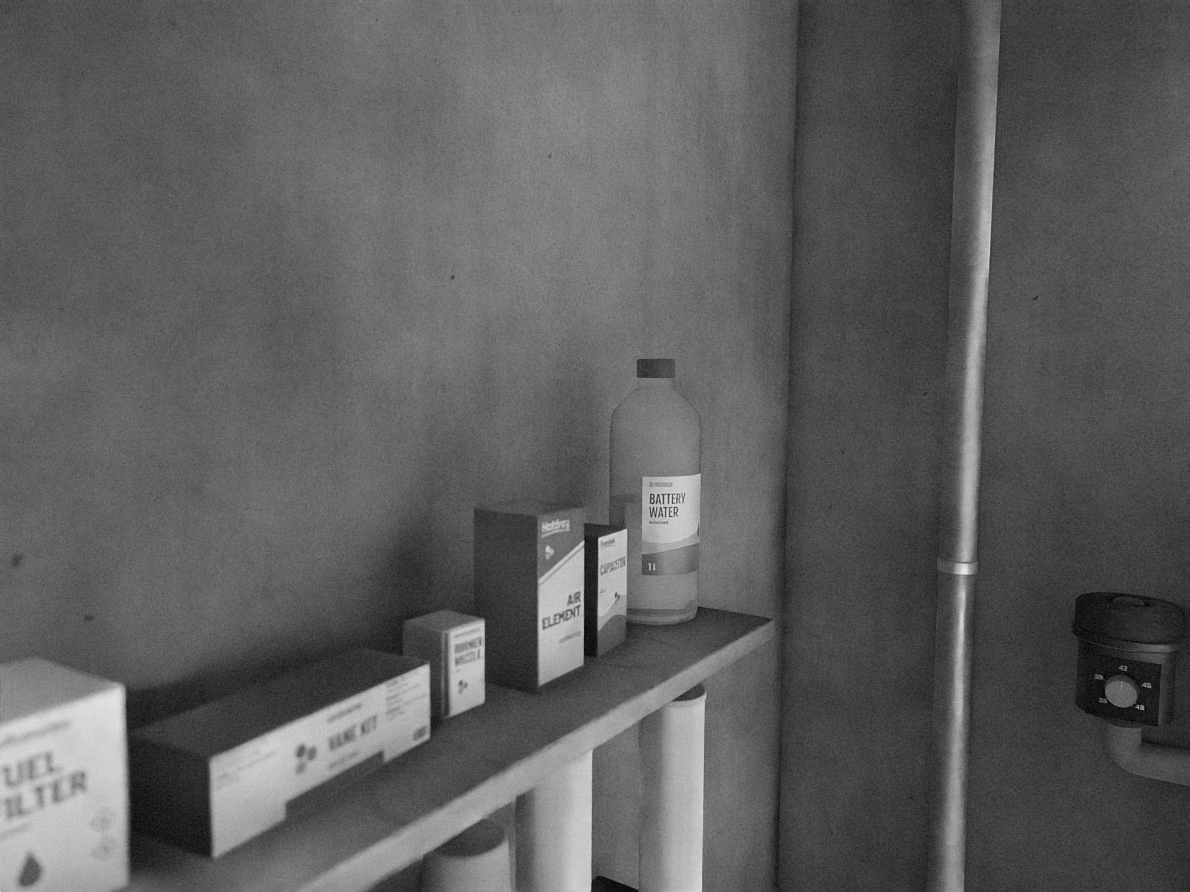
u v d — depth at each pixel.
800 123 1.330
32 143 0.463
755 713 1.323
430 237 0.707
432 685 0.582
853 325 1.305
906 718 1.299
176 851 0.416
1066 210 1.142
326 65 0.615
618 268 0.943
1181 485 1.092
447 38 0.712
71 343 0.484
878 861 1.336
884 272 1.275
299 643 0.620
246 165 0.567
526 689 0.629
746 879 1.326
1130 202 1.103
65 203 0.478
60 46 0.472
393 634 0.695
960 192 1.136
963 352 1.144
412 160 0.687
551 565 0.630
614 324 0.942
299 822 0.443
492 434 0.783
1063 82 1.135
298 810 0.452
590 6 0.876
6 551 0.462
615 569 0.732
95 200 0.491
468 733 0.556
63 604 0.487
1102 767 1.160
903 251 1.258
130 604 0.518
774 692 1.384
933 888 1.213
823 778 1.377
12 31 0.453
